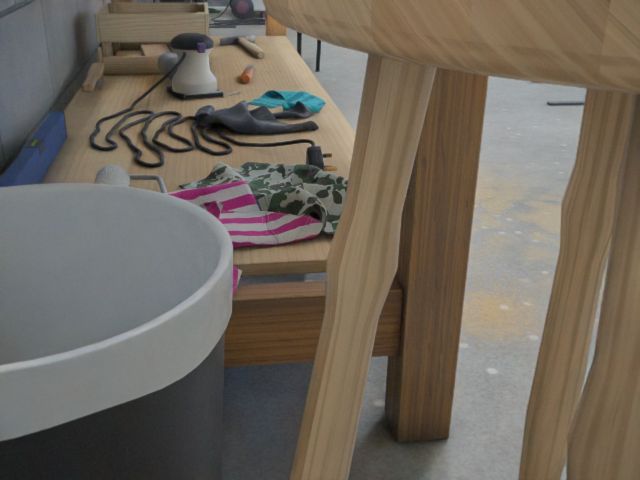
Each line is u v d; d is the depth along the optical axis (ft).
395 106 0.994
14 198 2.102
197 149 4.201
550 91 9.360
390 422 3.086
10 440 1.337
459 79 2.413
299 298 2.719
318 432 1.248
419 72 0.976
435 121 2.459
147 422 1.500
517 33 0.520
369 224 1.075
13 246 2.145
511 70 0.540
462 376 3.456
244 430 3.065
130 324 2.257
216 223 1.879
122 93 5.495
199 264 1.994
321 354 1.202
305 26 0.696
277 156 4.103
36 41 4.733
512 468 2.879
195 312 1.501
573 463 0.738
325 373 1.204
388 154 1.025
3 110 3.897
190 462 1.678
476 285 4.325
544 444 1.637
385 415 3.174
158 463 1.569
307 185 3.194
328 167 3.703
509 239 4.961
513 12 0.517
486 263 4.606
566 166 6.476
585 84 0.522
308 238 3.056
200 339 1.547
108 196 2.125
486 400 3.286
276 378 3.416
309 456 1.276
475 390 3.354
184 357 1.505
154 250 2.129
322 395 1.220
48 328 2.261
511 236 5.009
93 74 5.428
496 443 3.015
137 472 1.529
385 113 1.002
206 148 4.148
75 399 1.340
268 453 2.936
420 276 2.694
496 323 3.918
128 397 1.418
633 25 0.480
